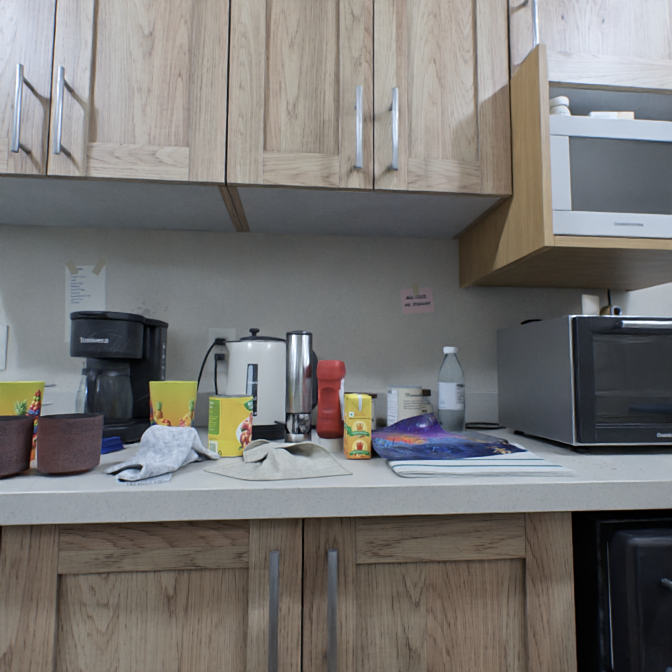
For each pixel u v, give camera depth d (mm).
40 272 1151
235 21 916
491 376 1241
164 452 659
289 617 588
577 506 597
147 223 1139
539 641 616
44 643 559
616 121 896
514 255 938
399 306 1232
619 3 1012
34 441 718
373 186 928
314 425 1154
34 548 566
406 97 938
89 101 879
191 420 771
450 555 614
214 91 901
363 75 933
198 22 909
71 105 872
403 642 607
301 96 925
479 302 1254
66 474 614
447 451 755
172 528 584
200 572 590
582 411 776
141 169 875
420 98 949
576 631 687
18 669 554
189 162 885
